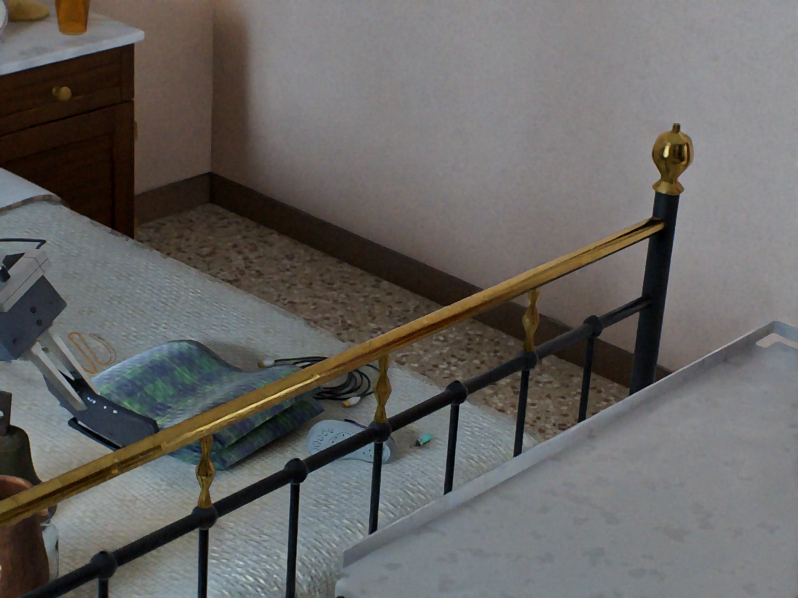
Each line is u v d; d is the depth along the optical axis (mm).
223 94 4760
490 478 1963
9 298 2331
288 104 4611
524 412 2503
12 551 2217
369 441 2257
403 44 4300
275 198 4740
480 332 4325
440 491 2680
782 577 1856
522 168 4166
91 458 2672
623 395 4097
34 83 3861
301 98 4574
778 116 3690
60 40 3925
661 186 2580
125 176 4133
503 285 2370
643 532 1912
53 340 2441
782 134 3696
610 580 1831
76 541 2496
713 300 3920
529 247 4218
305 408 2764
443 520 1908
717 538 1911
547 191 4136
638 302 2630
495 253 4292
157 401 2760
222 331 3045
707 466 2038
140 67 4578
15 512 1854
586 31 3943
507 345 4275
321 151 4580
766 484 2012
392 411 2859
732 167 3795
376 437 2265
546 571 1838
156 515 2548
